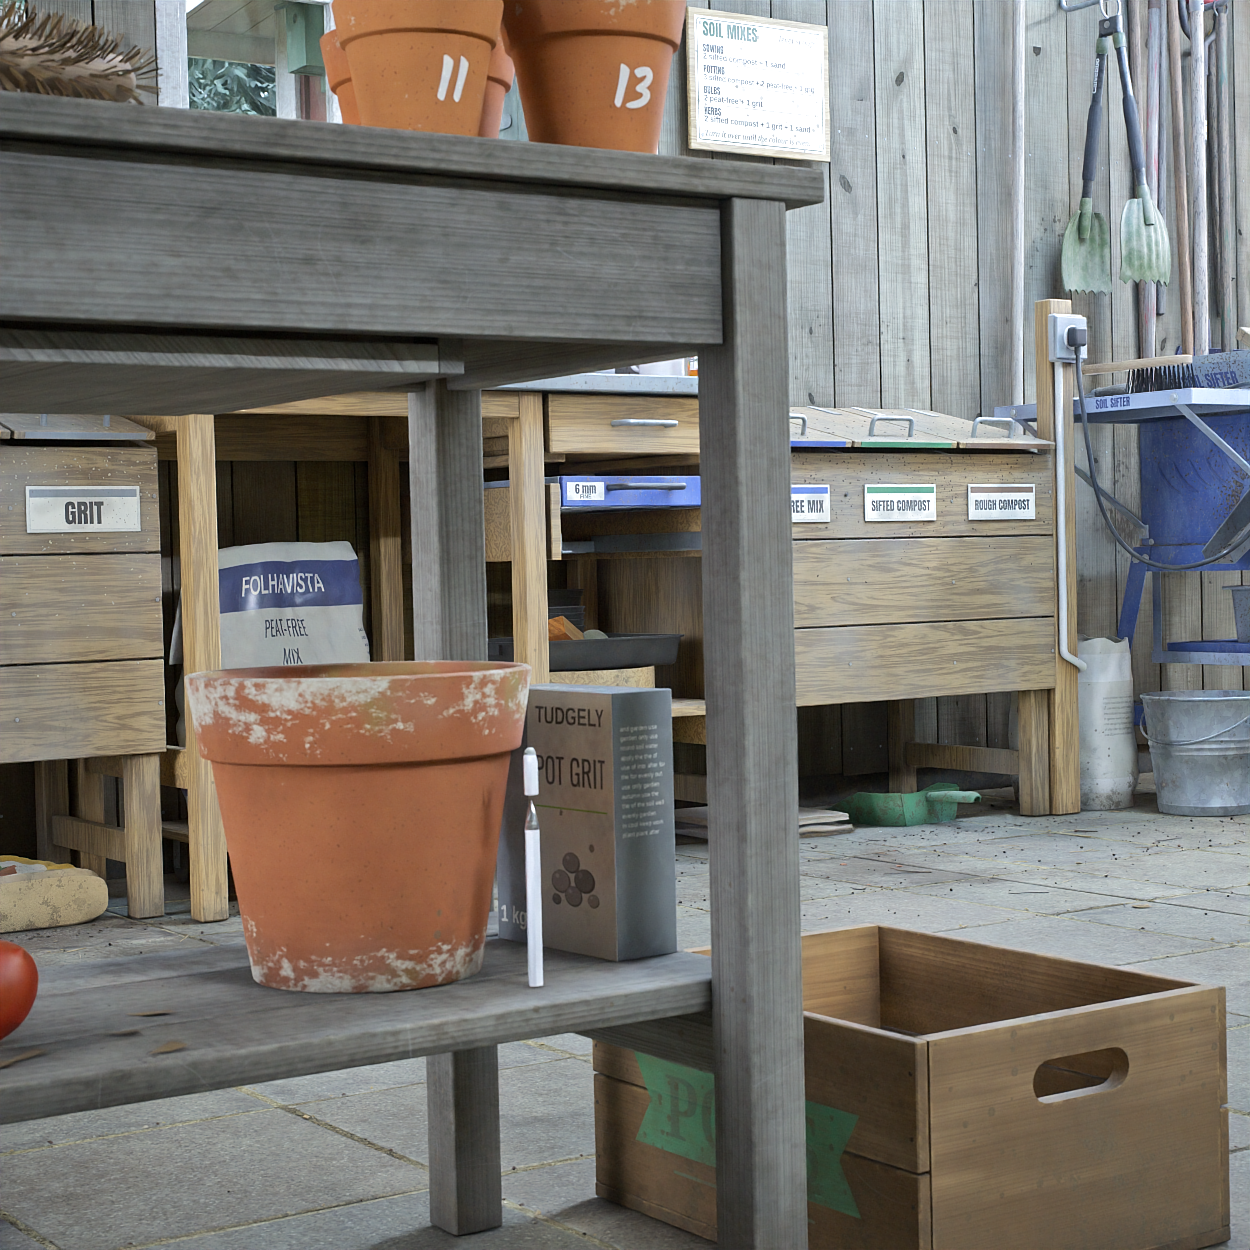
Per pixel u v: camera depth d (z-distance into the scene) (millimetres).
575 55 1490
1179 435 4936
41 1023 1431
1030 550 4574
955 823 4542
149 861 3551
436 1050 1411
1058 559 4610
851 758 4970
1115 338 5409
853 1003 2082
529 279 1403
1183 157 5301
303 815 1485
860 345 4969
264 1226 1880
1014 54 5136
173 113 1256
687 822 4425
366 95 1432
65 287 1238
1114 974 1853
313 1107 2286
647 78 1506
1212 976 2867
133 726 3515
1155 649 5032
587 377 3838
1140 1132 1717
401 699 1467
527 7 1494
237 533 4151
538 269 1407
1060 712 4628
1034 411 4753
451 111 1426
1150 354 5307
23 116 1209
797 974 1513
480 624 1837
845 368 4946
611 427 3902
